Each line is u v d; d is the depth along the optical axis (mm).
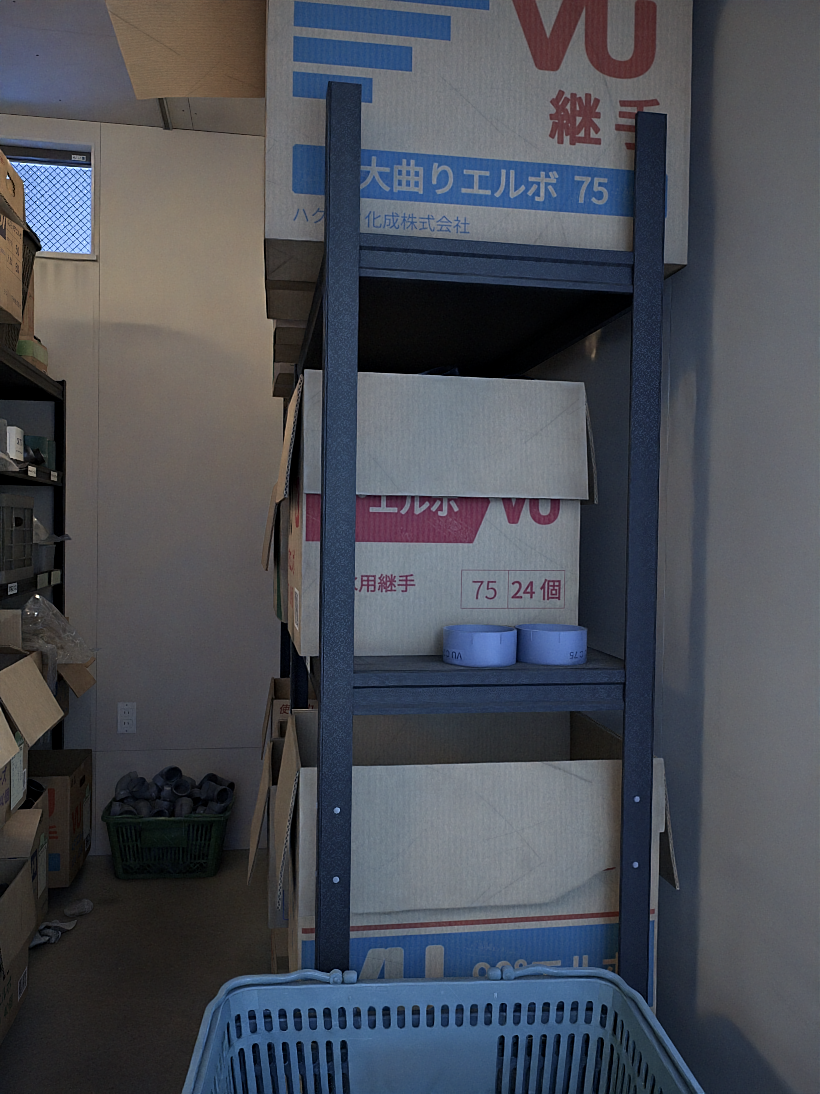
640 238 1128
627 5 1164
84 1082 2023
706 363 1226
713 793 1194
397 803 1161
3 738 1828
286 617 1621
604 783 1208
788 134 1041
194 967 2557
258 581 3487
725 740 1165
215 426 3445
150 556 3417
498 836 1177
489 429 1233
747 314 1124
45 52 2860
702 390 1237
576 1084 1009
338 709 1079
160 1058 2118
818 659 974
